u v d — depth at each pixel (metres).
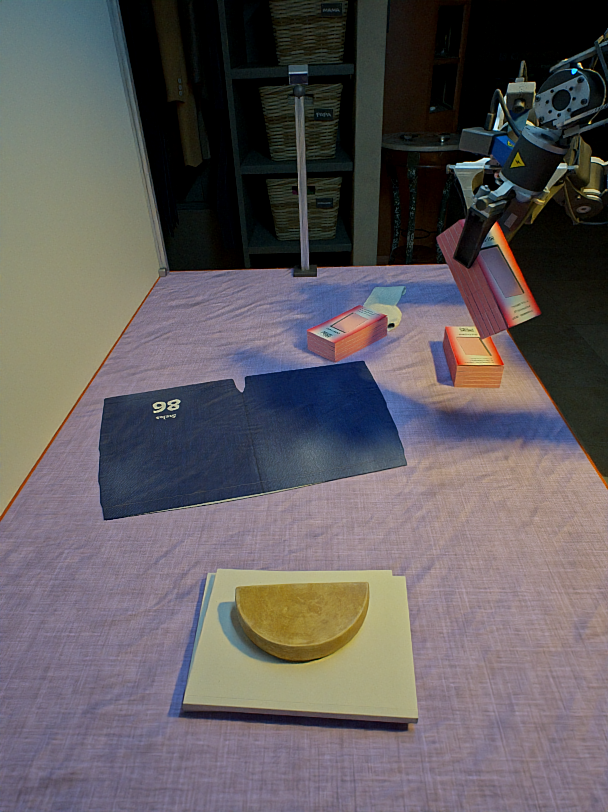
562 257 3.628
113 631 0.563
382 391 0.921
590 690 0.495
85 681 0.520
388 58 2.644
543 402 0.876
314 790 0.438
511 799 0.428
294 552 0.640
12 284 0.744
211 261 3.022
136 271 1.240
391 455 0.776
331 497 0.714
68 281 0.908
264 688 0.488
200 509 0.705
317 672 0.498
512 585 0.591
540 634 0.543
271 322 1.160
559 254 3.677
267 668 0.503
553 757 0.451
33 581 0.620
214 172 2.901
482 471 0.745
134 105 1.197
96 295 1.019
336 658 0.508
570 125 0.564
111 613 0.581
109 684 0.516
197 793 0.439
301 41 2.121
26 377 0.775
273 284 1.338
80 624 0.571
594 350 2.581
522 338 2.707
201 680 0.496
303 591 0.537
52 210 0.858
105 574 0.624
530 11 5.979
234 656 0.514
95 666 0.532
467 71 6.321
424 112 2.776
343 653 0.512
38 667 0.533
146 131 2.457
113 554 0.648
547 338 2.697
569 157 0.854
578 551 0.626
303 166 1.235
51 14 0.866
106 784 0.447
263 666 0.505
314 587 0.541
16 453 0.746
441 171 3.058
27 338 0.779
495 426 0.828
